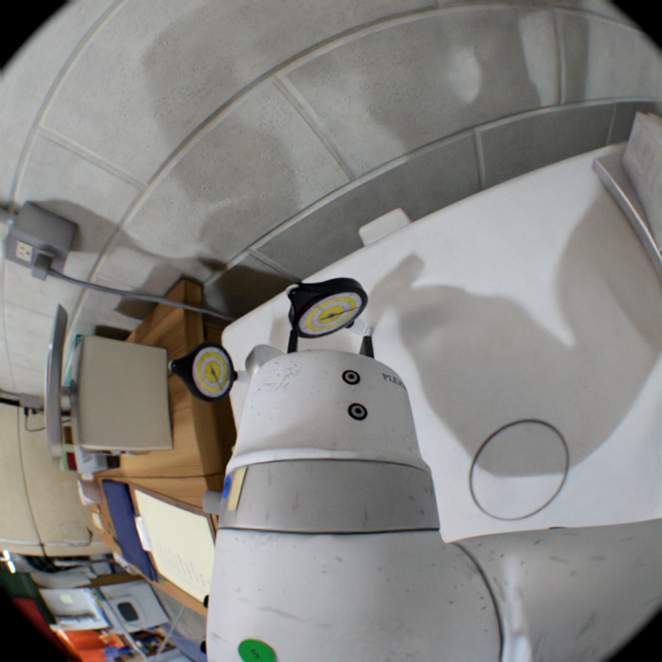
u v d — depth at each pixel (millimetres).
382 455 69
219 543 56
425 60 182
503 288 185
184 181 262
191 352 197
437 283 211
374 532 54
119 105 131
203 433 317
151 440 295
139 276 371
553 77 167
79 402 226
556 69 151
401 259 230
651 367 106
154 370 338
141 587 1500
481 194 208
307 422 87
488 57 166
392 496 61
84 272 299
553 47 114
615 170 123
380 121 263
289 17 117
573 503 118
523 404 161
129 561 354
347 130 269
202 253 387
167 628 1425
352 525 52
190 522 276
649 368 107
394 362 214
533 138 294
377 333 225
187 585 261
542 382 157
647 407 101
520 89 206
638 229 118
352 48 165
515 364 170
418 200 414
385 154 315
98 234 259
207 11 83
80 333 420
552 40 103
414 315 214
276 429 86
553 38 99
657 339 105
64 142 121
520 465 150
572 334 152
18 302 241
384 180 359
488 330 185
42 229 165
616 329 131
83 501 443
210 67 146
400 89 221
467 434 175
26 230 139
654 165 66
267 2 94
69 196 182
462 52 166
